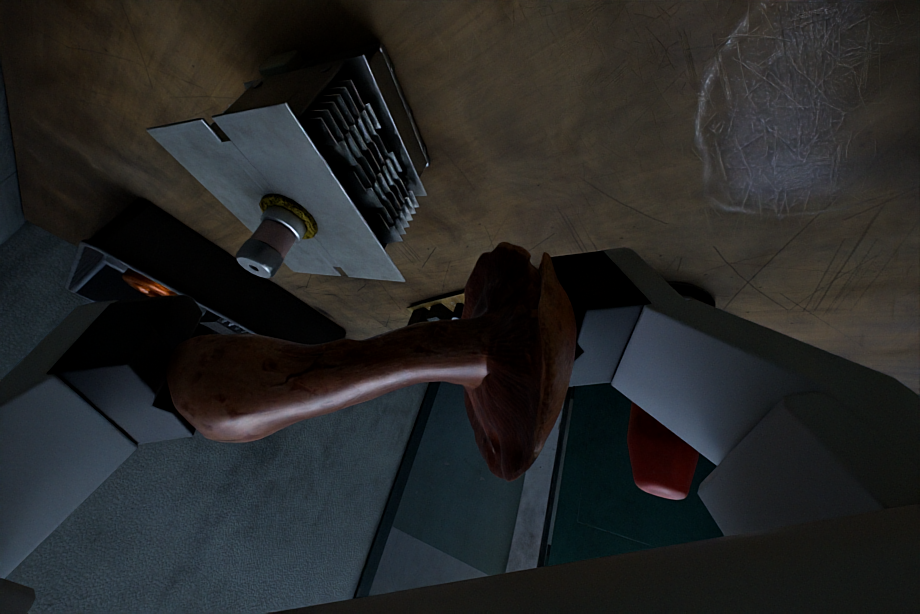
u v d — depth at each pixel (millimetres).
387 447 1107
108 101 258
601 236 219
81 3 195
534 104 164
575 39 138
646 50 134
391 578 2316
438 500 2423
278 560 847
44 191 442
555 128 171
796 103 133
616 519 1603
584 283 55
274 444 864
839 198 157
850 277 188
